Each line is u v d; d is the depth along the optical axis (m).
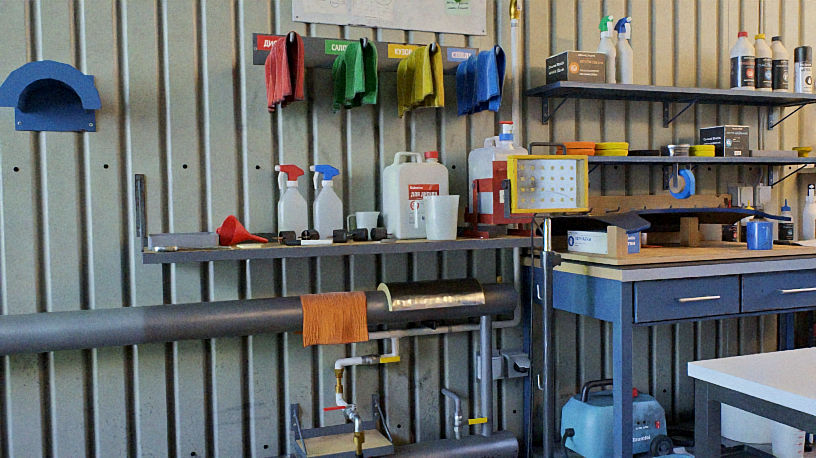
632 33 2.762
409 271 2.474
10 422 2.037
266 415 2.300
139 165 2.136
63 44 2.051
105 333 1.966
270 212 2.282
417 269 2.472
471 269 2.559
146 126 2.139
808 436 2.625
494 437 2.448
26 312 2.041
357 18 2.355
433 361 2.506
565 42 2.655
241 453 2.275
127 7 2.109
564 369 2.703
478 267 2.557
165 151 2.173
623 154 2.511
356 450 2.146
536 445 2.656
